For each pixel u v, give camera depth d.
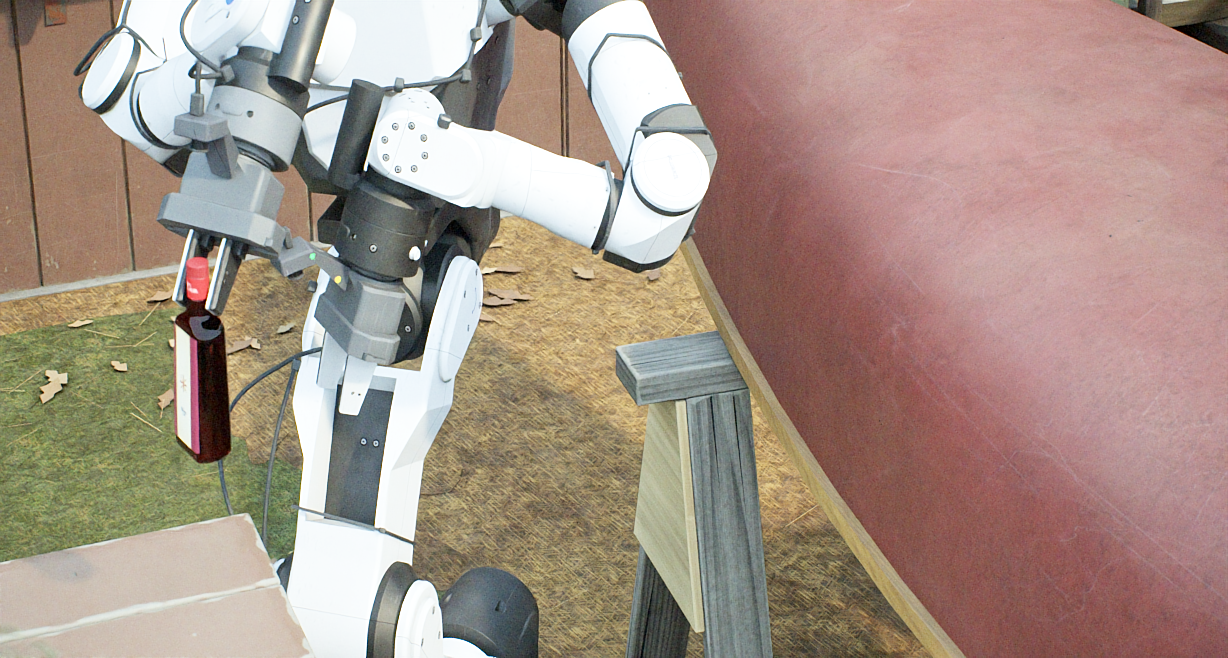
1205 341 2.286
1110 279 2.415
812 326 2.748
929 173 2.691
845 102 2.904
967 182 2.648
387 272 2.387
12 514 4.114
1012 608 2.305
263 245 2.183
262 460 4.267
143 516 4.104
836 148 2.840
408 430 2.653
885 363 2.567
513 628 3.157
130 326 4.743
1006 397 2.368
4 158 4.775
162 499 4.153
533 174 2.375
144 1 2.510
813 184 2.839
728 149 3.126
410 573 2.693
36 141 4.786
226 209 2.190
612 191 2.373
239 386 4.518
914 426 2.488
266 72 2.203
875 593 3.871
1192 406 2.211
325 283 2.736
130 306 4.824
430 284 2.706
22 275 4.875
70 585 2.449
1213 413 2.192
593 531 4.048
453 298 2.706
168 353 4.639
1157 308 2.352
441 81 2.516
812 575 3.920
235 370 4.576
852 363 2.634
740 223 3.035
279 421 2.697
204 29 2.252
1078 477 2.243
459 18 2.508
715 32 3.312
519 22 5.072
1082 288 2.413
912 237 2.618
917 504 2.481
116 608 2.411
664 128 2.396
